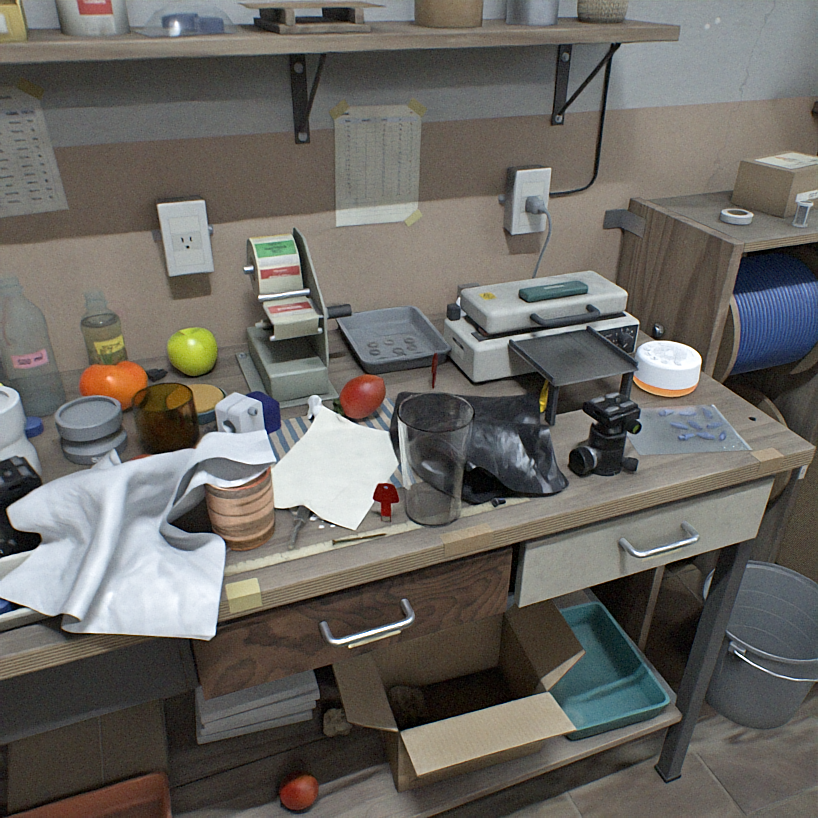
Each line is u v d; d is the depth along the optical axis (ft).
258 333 3.984
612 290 3.955
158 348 4.145
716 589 4.001
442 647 4.495
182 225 3.741
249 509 2.681
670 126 4.645
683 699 4.462
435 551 2.832
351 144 3.976
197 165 3.754
